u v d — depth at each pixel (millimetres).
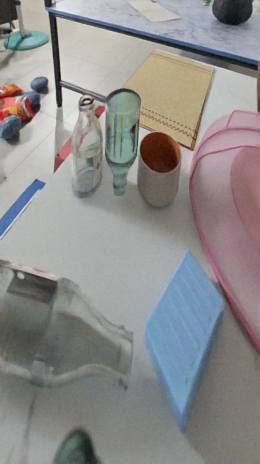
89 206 423
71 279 355
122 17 1228
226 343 324
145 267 365
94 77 1887
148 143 471
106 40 2494
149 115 598
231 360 316
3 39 2424
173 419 288
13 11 2555
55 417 287
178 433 283
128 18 1219
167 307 318
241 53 934
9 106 1508
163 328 306
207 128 581
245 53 936
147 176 406
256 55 928
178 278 337
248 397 301
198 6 1472
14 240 389
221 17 1184
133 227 401
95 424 284
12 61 2064
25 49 2241
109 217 411
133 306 338
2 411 290
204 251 384
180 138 543
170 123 579
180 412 274
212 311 319
